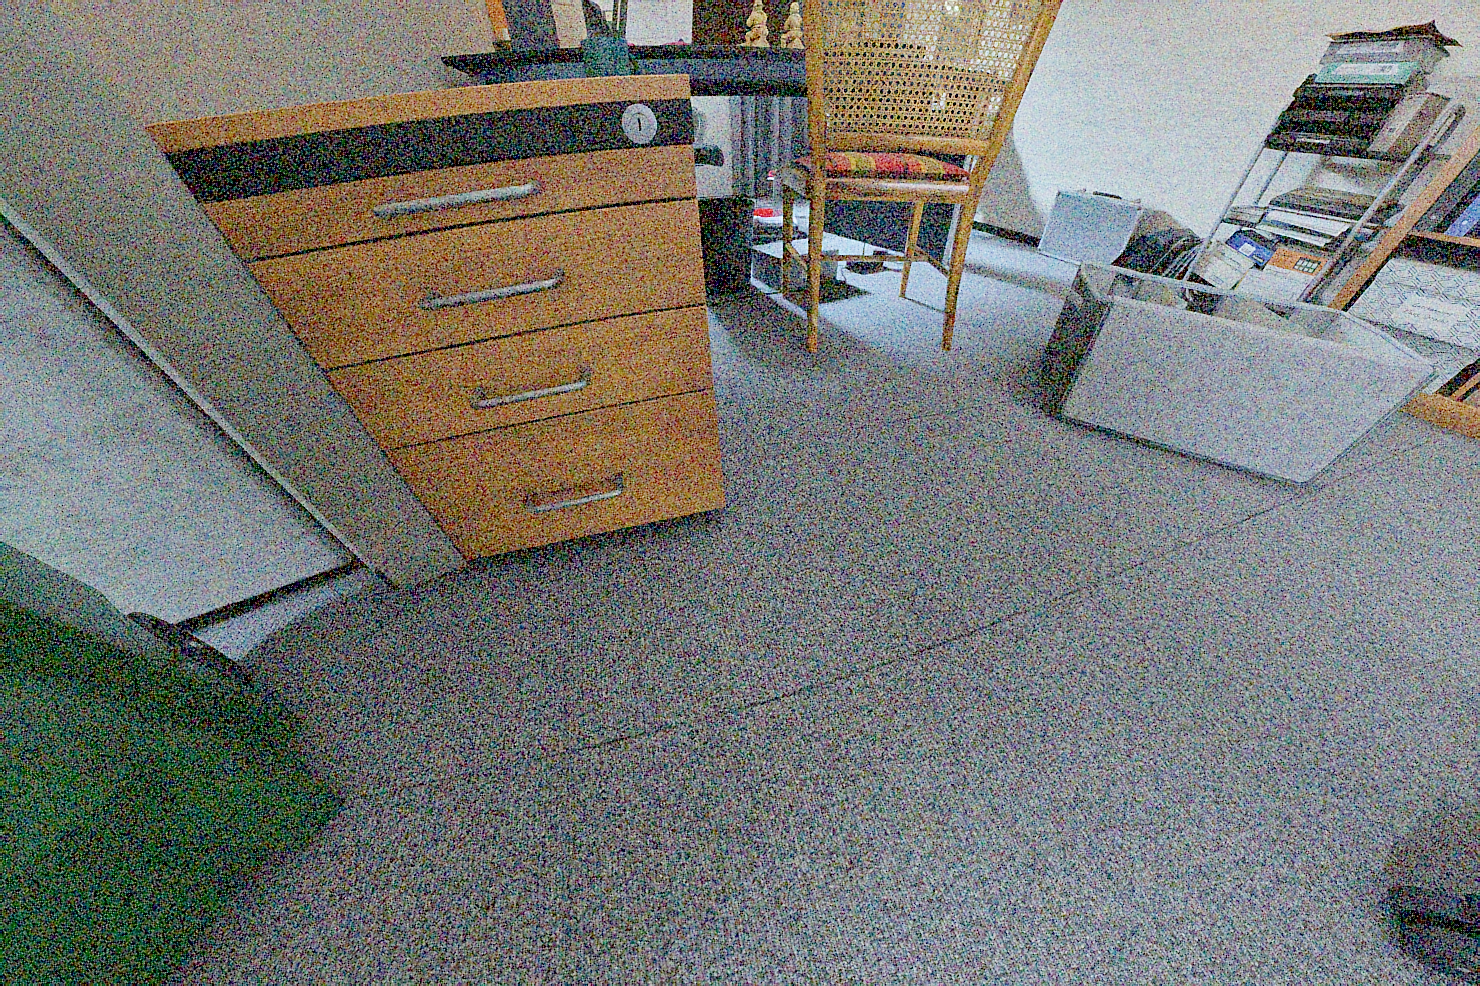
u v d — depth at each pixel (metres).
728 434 0.921
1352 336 0.750
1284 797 0.390
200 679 0.369
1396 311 0.900
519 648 0.559
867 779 0.440
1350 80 0.975
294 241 0.310
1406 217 0.881
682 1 2.689
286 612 0.587
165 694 0.339
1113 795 0.409
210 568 0.503
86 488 0.387
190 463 0.428
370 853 0.375
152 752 0.260
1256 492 0.762
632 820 0.412
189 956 0.305
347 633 0.565
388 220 0.324
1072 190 2.009
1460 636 0.509
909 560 0.668
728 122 3.305
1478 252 0.932
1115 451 0.868
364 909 0.342
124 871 0.266
